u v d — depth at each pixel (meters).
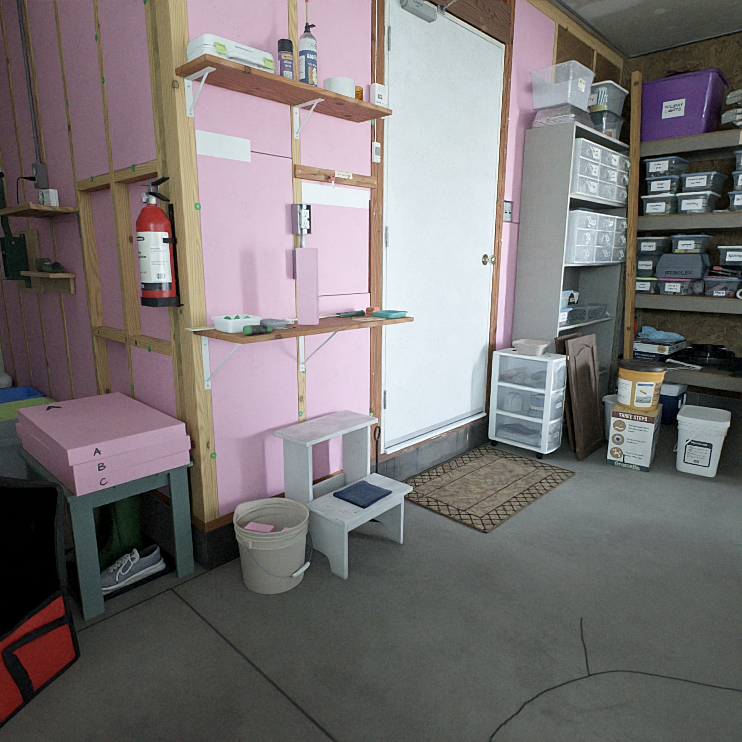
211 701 1.392
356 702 1.390
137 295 2.154
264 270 1.945
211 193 1.748
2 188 2.810
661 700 1.400
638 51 3.826
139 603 1.783
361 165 2.214
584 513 2.424
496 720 1.338
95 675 1.477
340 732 1.302
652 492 2.645
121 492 1.736
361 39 2.110
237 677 1.471
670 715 1.354
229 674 1.482
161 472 1.775
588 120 3.041
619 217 3.481
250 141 1.823
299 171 1.967
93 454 1.585
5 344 3.727
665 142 3.450
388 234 2.376
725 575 1.954
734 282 3.597
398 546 2.142
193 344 1.783
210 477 1.912
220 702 1.389
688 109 3.370
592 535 2.232
